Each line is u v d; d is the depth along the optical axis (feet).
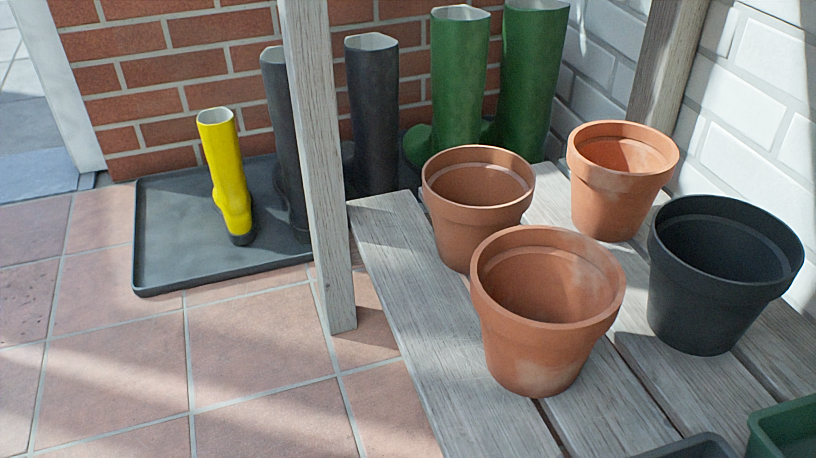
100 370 2.928
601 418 1.918
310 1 2.059
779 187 2.438
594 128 2.603
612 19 3.241
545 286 2.098
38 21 3.624
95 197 4.050
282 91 2.979
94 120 3.867
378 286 2.401
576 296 2.037
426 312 2.287
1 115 4.968
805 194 2.330
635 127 2.580
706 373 2.043
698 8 2.562
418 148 4.079
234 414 2.723
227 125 3.133
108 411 2.747
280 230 3.716
